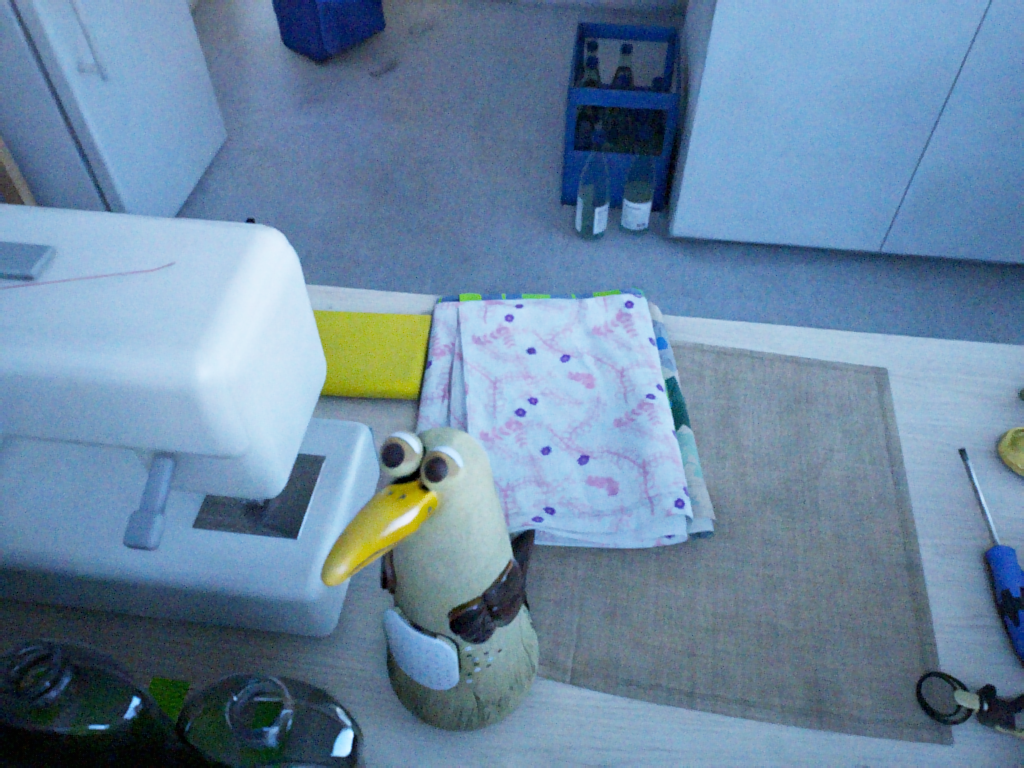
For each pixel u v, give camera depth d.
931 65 1.581
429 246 2.035
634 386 0.688
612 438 0.654
